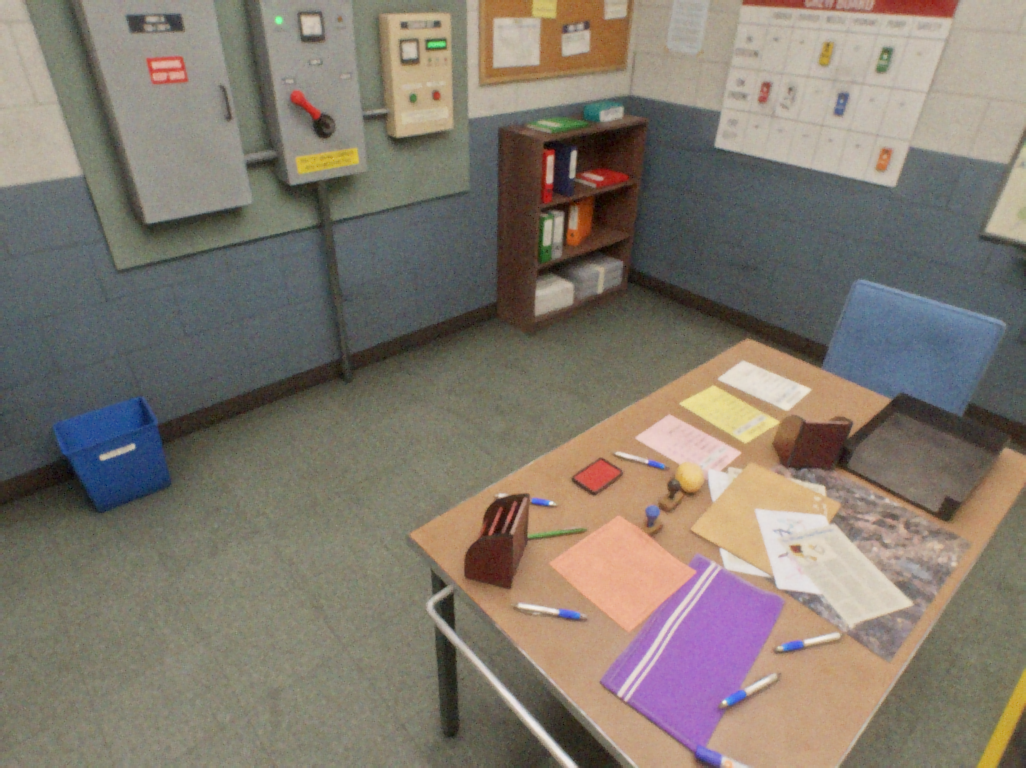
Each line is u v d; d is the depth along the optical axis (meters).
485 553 1.166
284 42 2.202
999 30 2.386
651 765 0.940
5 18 1.826
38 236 2.095
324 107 2.390
